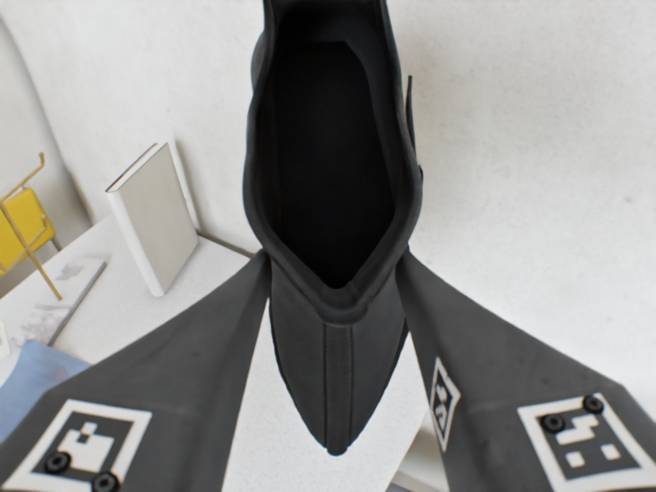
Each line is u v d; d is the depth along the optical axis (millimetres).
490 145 353
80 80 704
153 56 534
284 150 220
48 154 996
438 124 371
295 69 213
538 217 367
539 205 359
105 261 700
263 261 121
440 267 485
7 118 844
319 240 230
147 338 78
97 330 569
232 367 78
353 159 222
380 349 228
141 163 545
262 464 411
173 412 58
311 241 230
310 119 218
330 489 386
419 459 902
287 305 219
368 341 219
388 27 147
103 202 1024
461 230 433
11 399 458
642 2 209
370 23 156
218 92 510
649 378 383
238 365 83
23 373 493
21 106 867
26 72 845
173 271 649
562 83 277
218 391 68
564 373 63
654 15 209
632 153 271
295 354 227
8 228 814
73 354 530
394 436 432
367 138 220
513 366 67
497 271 438
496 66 303
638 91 241
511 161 350
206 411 61
